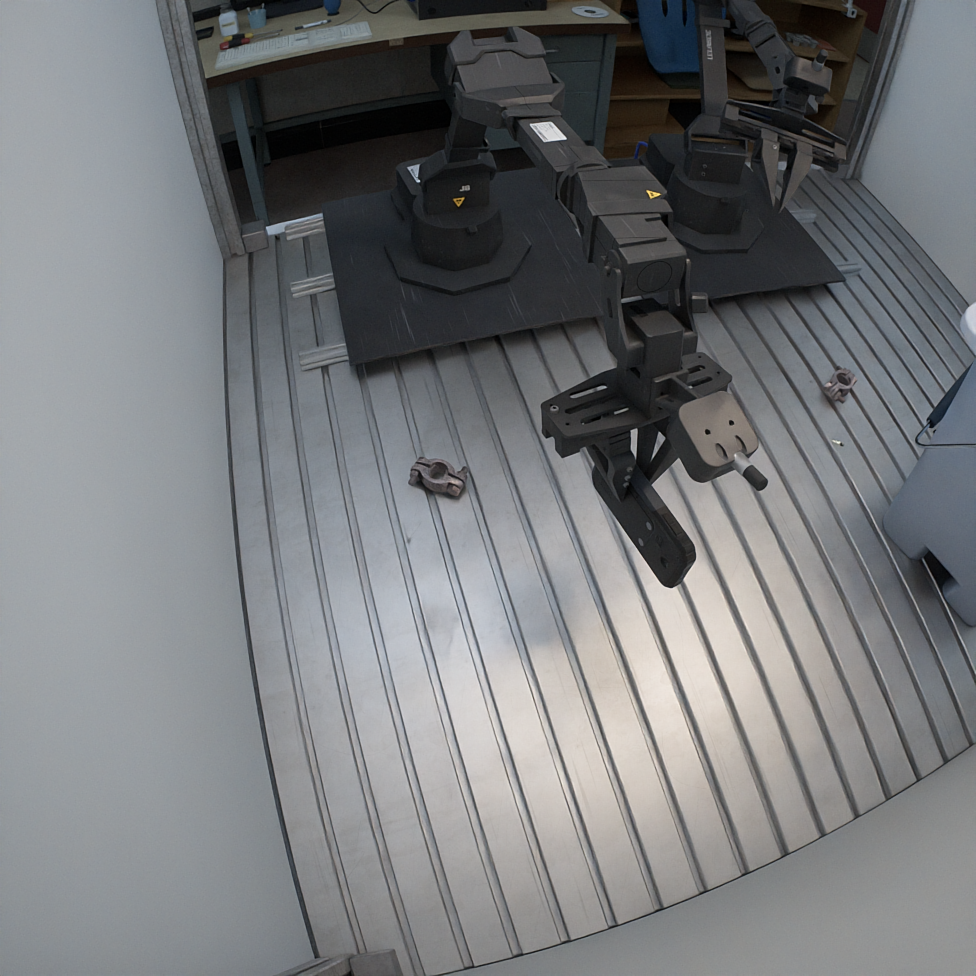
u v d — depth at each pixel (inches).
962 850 9.73
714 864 22.81
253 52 62.71
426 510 31.23
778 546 30.44
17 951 6.07
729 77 98.89
